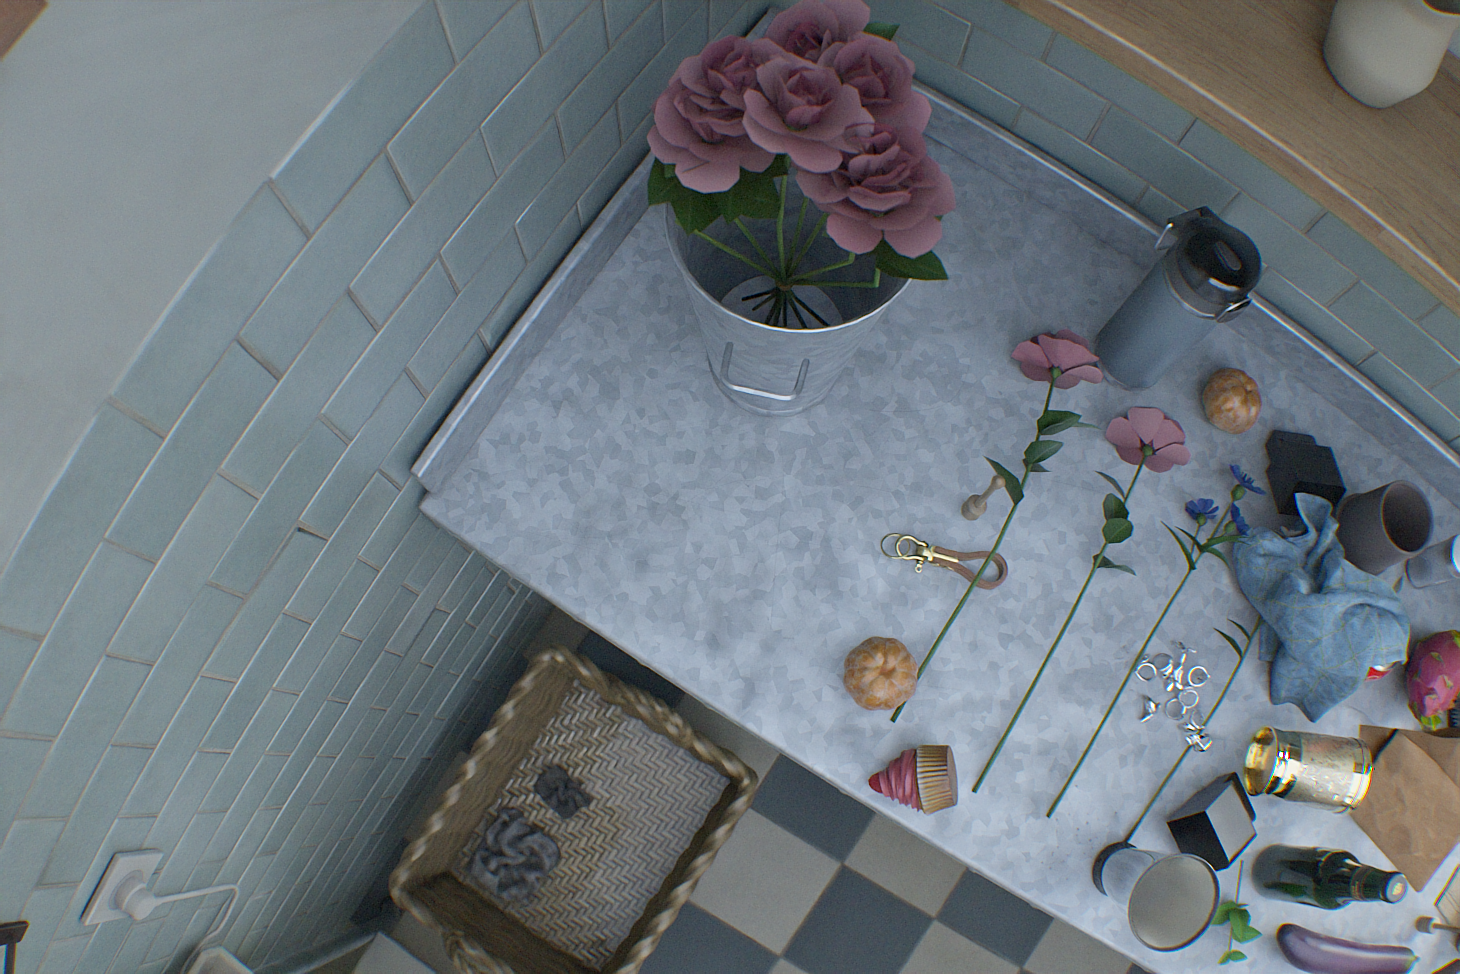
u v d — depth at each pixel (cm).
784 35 63.7
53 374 46.1
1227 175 88.0
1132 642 97.4
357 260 67.8
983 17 90.5
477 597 140.4
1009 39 91.1
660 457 101.6
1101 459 101.6
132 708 70.0
